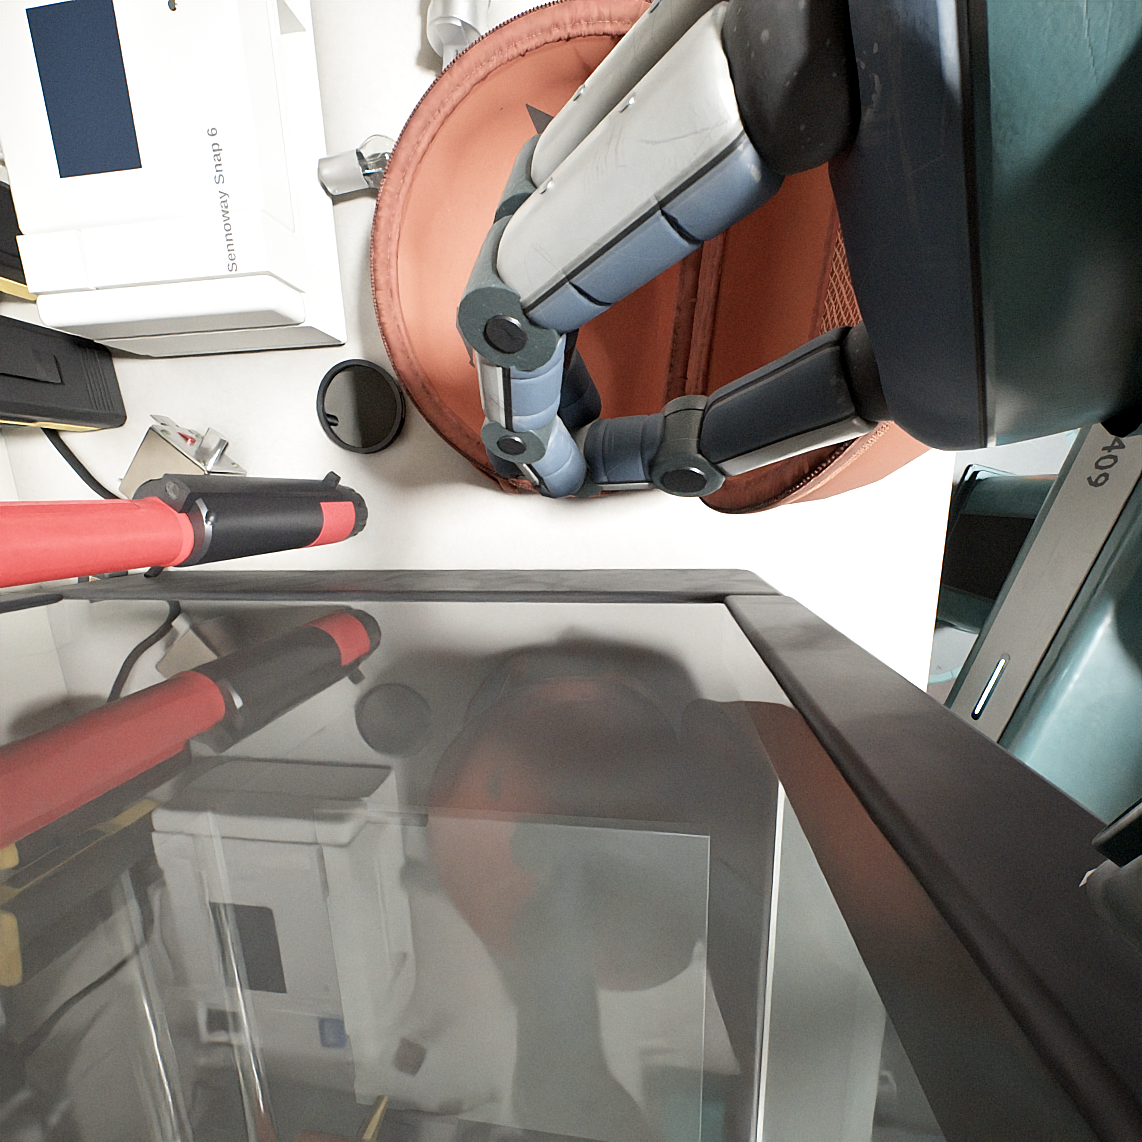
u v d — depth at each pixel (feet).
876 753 0.272
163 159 0.717
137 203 0.735
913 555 0.887
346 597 0.786
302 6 0.801
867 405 0.265
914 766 0.259
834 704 0.335
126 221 0.746
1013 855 0.195
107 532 0.539
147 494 0.634
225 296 0.746
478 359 0.261
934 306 0.164
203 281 0.749
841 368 0.262
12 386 0.846
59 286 0.777
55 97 0.719
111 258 0.757
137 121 0.711
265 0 0.724
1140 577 0.872
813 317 0.650
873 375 0.253
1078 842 0.201
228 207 0.721
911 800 0.231
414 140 0.693
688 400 0.355
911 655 0.923
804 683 0.372
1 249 0.872
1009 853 0.196
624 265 0.188
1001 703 1.027
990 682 1.070
